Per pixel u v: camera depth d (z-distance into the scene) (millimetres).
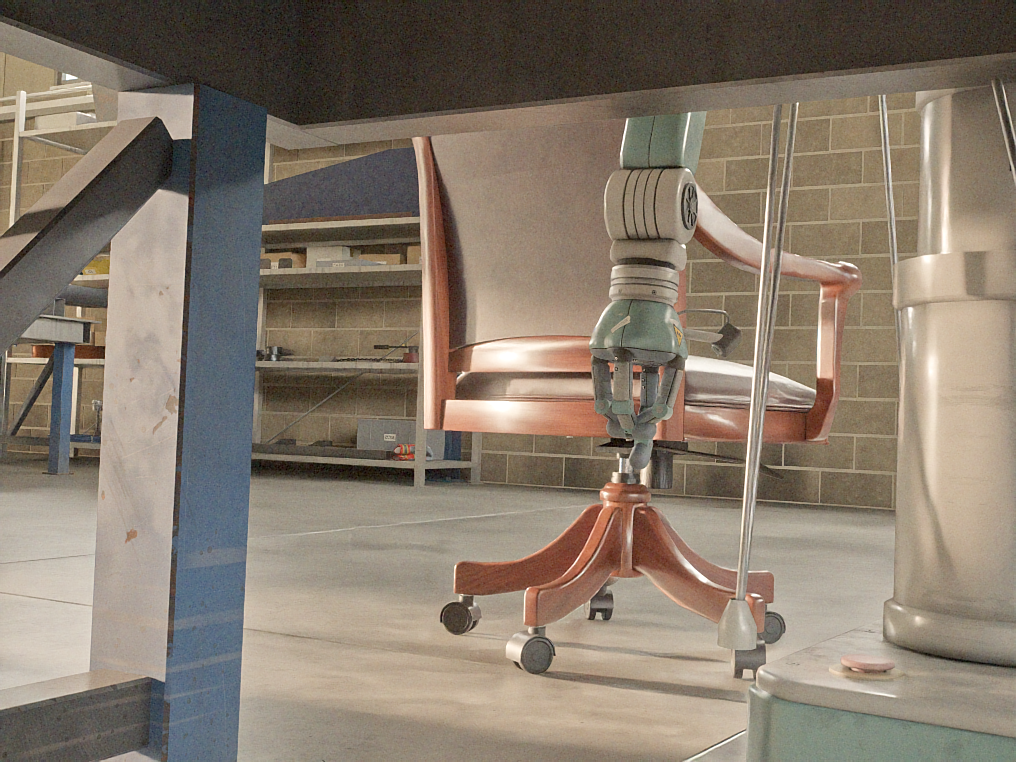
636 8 861
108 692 824
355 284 8147
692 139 1076
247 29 943
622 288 1046
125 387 886
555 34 891
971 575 846
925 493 878
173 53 874
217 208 888
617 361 1027
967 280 851
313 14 998
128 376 885
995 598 837
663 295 1041
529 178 2026
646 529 2126
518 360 2076
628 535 2149
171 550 857
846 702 732
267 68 965
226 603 904
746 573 898
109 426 891
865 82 806
